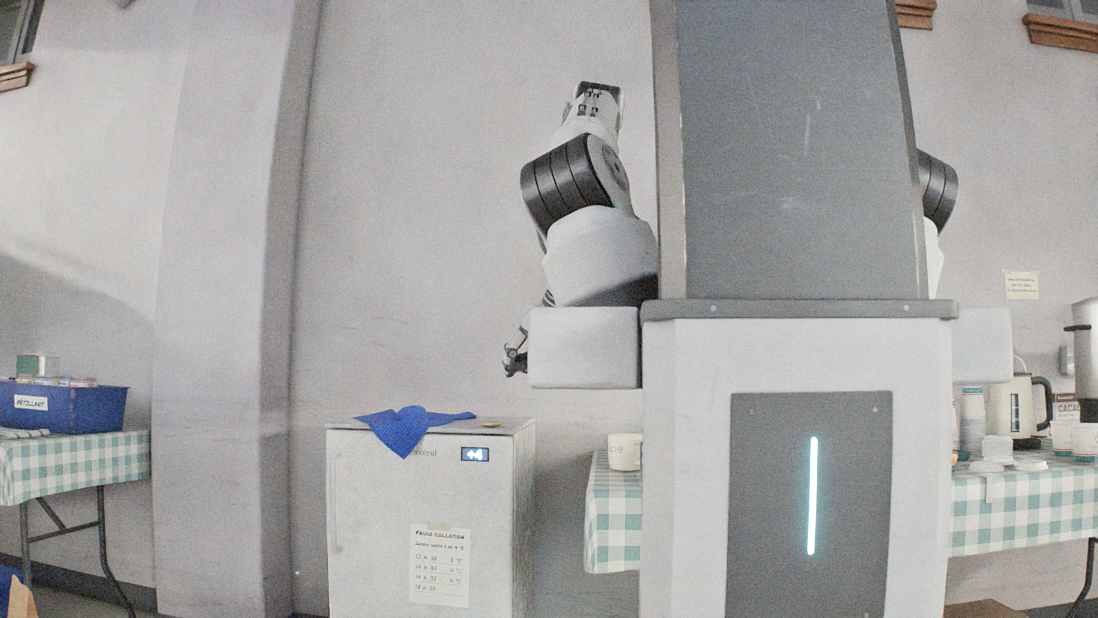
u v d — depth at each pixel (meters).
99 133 2.346
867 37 0.552
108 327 2.252
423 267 2.170
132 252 2.273
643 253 0.775
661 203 0.577
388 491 1.530
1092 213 2.002
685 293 0.549
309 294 2.194
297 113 2.175
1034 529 1.164
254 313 1.974
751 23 0.565
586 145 0.798
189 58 2.095
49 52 2.425
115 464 1.812
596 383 0.627
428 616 1.492
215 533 1.915
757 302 0.524
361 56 2.270
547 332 0.637
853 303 0.514
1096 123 2.030
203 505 1.927
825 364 0.514
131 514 2.172
